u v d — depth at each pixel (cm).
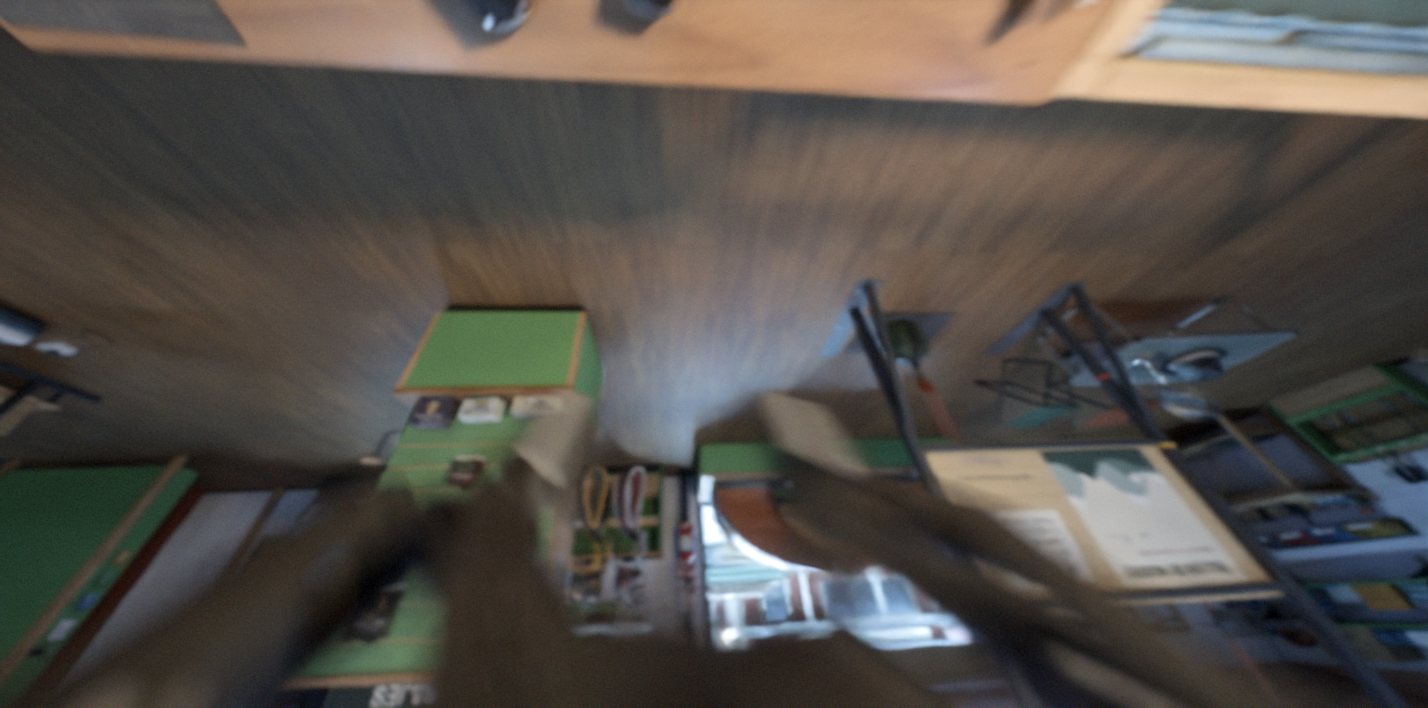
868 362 260.4
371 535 6.7
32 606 253.8
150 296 175.9
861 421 344.4
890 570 5.8
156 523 303.5
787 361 253.5
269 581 5.6
